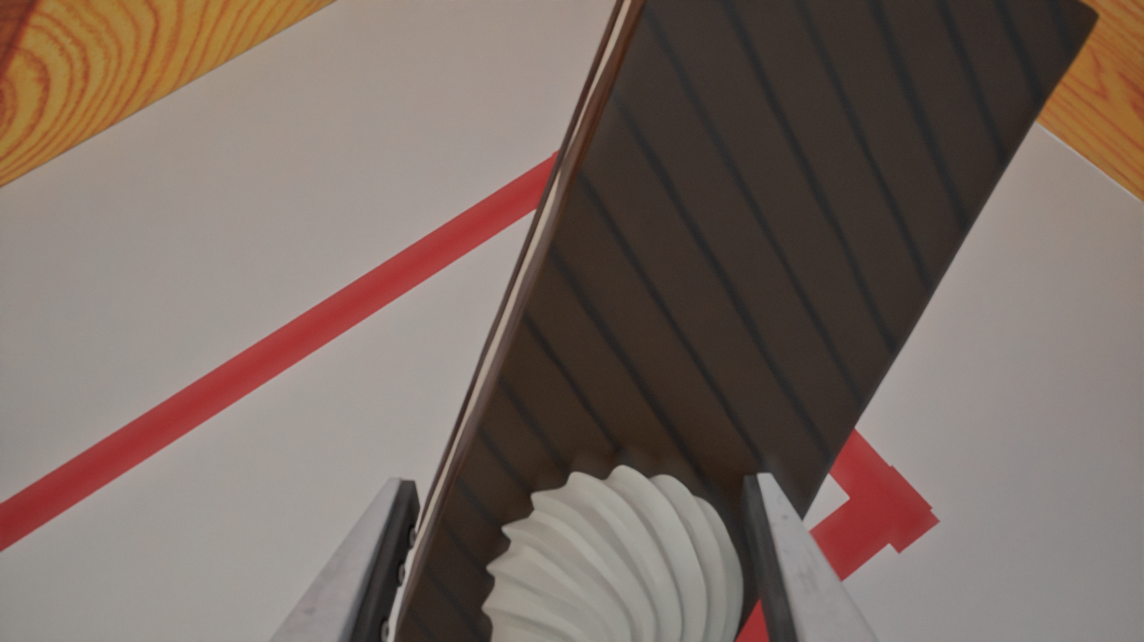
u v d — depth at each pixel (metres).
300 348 0.506
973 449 0.436
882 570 0.415
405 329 0.504
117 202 0.572
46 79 0.550
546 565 0.098
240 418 0.491
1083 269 0.473
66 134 0.588
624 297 0.101
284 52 0.617
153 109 0.606
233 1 0.586
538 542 0.098
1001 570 0.409
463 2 0.620
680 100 0.092
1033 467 0.429
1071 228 0.485
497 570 0.101
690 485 0.112
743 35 0.090
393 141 0.569
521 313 0.102
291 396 0.493
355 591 0.091
